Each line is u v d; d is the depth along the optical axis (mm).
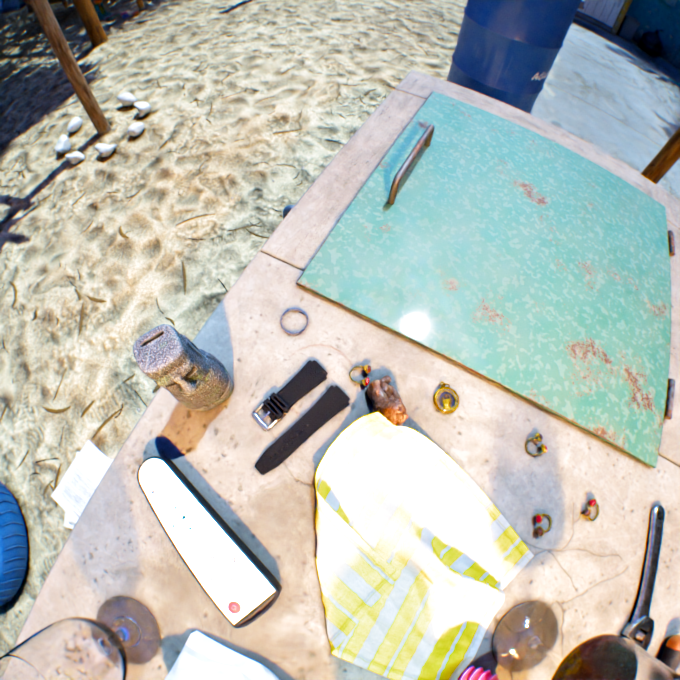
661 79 2592
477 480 339
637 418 350
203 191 1620
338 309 415
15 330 1339
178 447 353
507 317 402
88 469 1116
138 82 2108
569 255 441
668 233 469
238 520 326
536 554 306
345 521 324
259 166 1682
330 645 278
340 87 1978
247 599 278
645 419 349
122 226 1548
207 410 369
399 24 2451
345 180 498
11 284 1432
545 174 505
